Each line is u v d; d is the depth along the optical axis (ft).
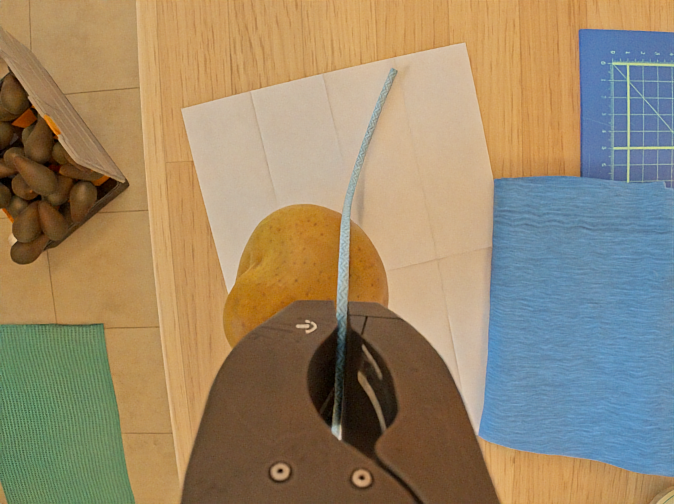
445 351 0.862
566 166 0.821
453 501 0.261
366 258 0.670
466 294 0.848
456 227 0.831
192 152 0.810
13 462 4.069
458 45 0.790
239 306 0.619
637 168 0.814
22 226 3.275
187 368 0.864
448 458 0.291
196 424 0.879
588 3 0.783
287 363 0.380
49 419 4.023
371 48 0.792
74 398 3.996
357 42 0.790
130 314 3.920
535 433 0.814
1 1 3.556
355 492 0.265
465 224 0.831
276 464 0.281
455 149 0.813
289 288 0.612
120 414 4.041
